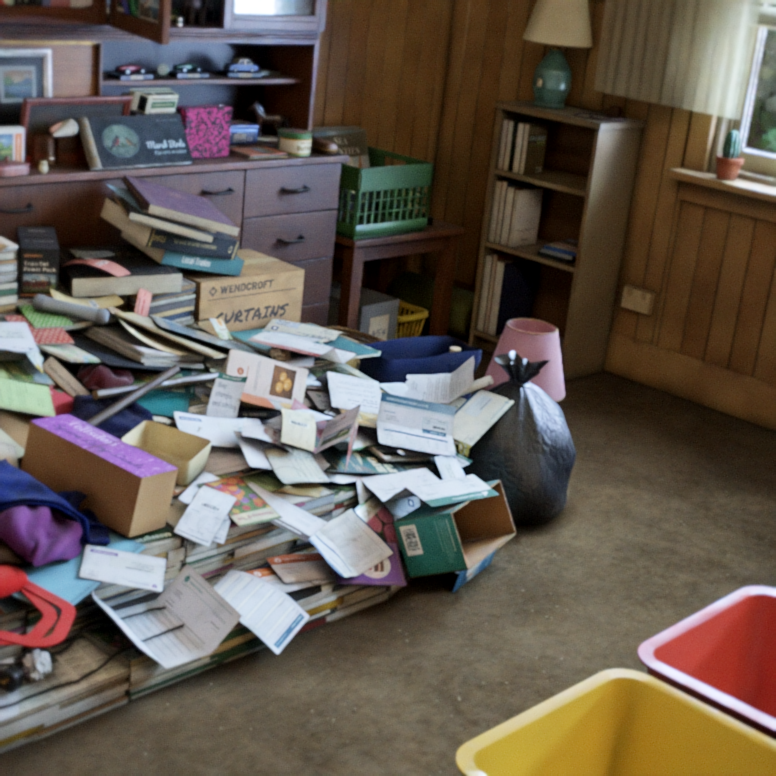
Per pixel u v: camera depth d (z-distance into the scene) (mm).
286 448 3180
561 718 1416
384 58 5154
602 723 1481
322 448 3217
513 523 3654
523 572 3416
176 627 2767
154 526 2864
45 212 3779
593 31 4899
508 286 5083
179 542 2876
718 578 3499
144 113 4002
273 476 3197
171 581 2885
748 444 4486
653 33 4594
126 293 3670
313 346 3631
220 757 2547
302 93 4616
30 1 3720
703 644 1635
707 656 1651
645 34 4585
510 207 4960
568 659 3027
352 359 4005
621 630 3181
